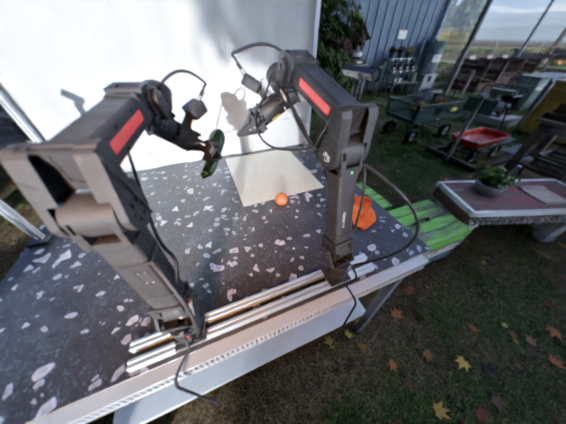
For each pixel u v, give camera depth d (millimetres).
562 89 3458
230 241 726
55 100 813
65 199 231
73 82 805
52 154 207
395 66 5876
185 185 990
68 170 223
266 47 973
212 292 583
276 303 542
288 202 899
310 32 1002
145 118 343
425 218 1558
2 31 666
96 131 235
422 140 3760
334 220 473
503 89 4241
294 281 590
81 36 734
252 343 519
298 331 1117
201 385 941
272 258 673
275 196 877
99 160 207
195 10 805
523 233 2003
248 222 801
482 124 4487
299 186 994
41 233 713
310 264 658
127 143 284
